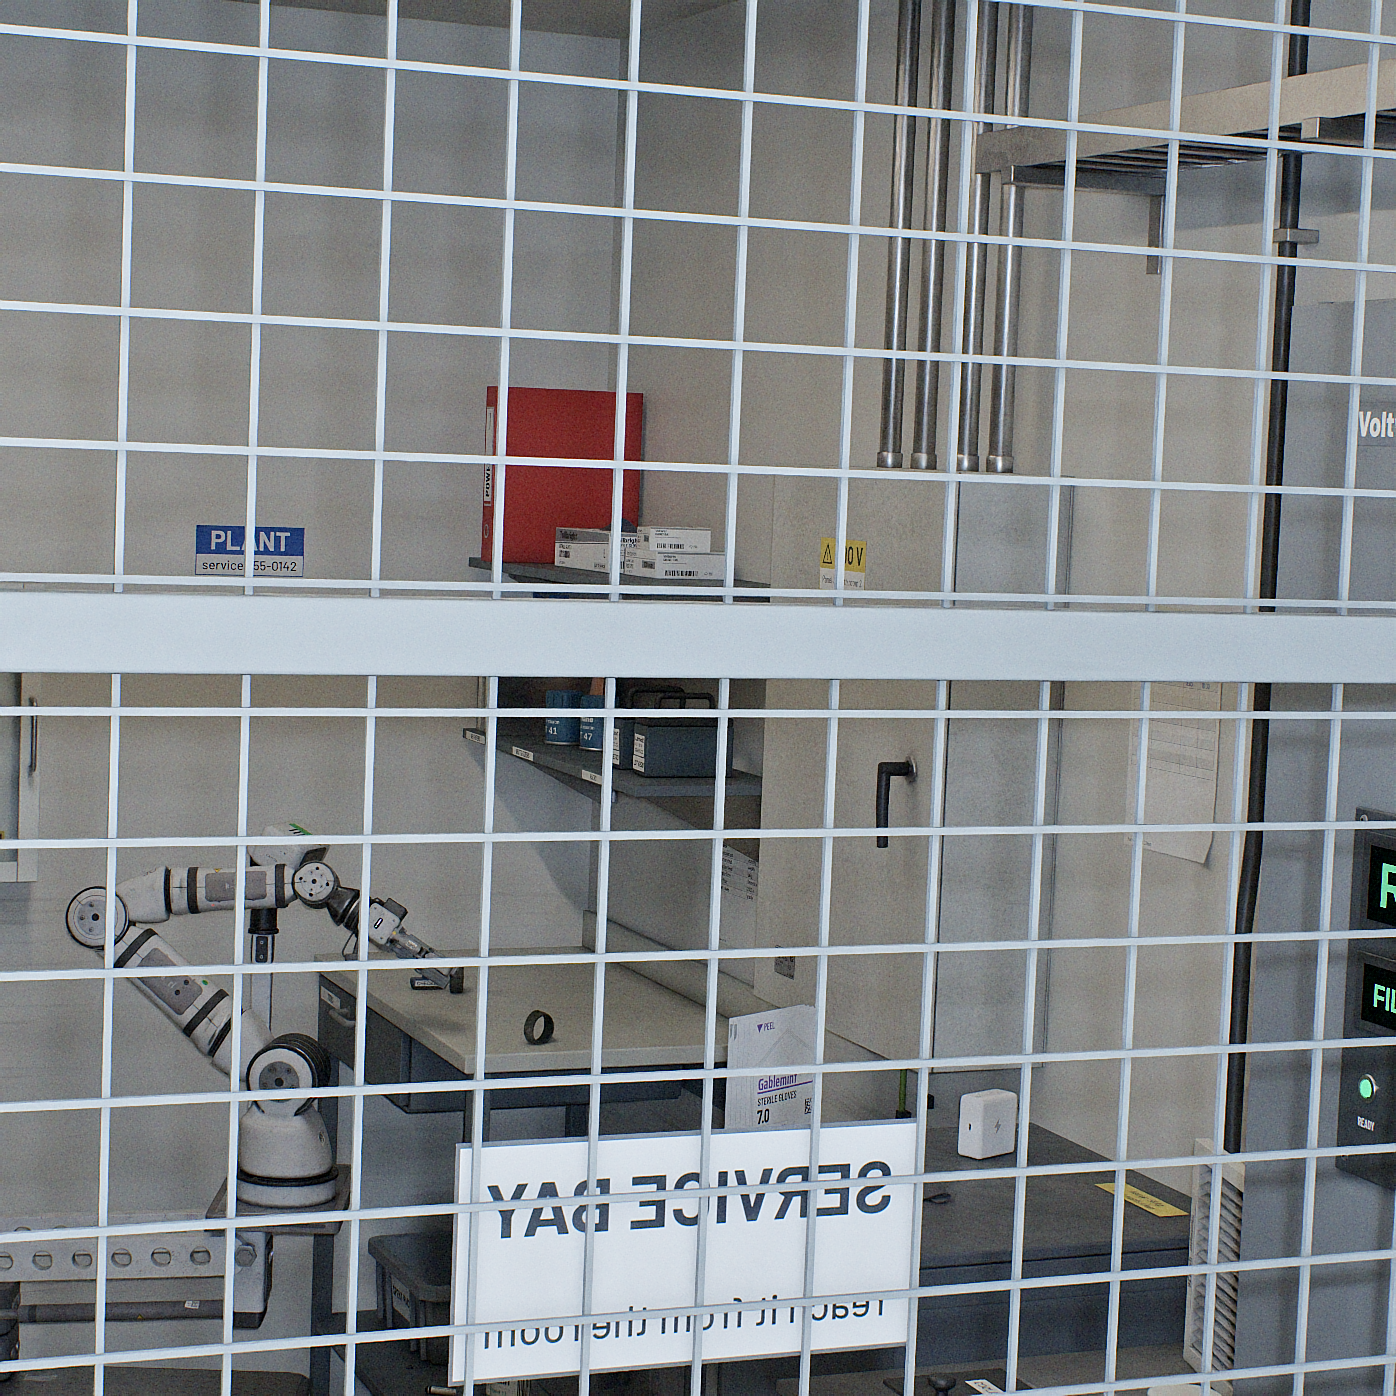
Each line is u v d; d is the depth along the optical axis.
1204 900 3.591
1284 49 3.444
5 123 5.078
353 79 5.304
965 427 4.034
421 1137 5.529
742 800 4.799
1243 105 3.156
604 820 1.183
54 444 1.084
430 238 5.385
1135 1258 3.244
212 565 5.282
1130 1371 3.025
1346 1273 2.077
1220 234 3.569
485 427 5.456
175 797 5.293
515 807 5.544
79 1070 5.270
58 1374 4.913
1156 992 3.693
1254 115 3.136
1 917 5.193
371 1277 5.515
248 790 5.344
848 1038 4.087
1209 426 3.589
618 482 1.173
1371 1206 2.050
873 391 4.467
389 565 5.409
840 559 1.214
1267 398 3.471
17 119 5.085
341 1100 5.462
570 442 5.284
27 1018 5.226
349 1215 1.153
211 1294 5.399
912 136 4.228
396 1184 5.518
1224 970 1.305
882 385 4.266
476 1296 1.184
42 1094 5.248
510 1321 1.185
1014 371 3.942
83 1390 4.836
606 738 1.181
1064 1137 3.906
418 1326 5.217
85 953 5.255
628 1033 4.773
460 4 5.138
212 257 5.235
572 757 5.019
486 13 5.233
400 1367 5.156
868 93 4.492
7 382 5.117
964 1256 3.161
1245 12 3.522
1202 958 3.594
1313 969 2.117
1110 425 3.809
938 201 4.130
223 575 5.292
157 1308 4.689
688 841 5.146
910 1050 3.907
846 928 4.095
